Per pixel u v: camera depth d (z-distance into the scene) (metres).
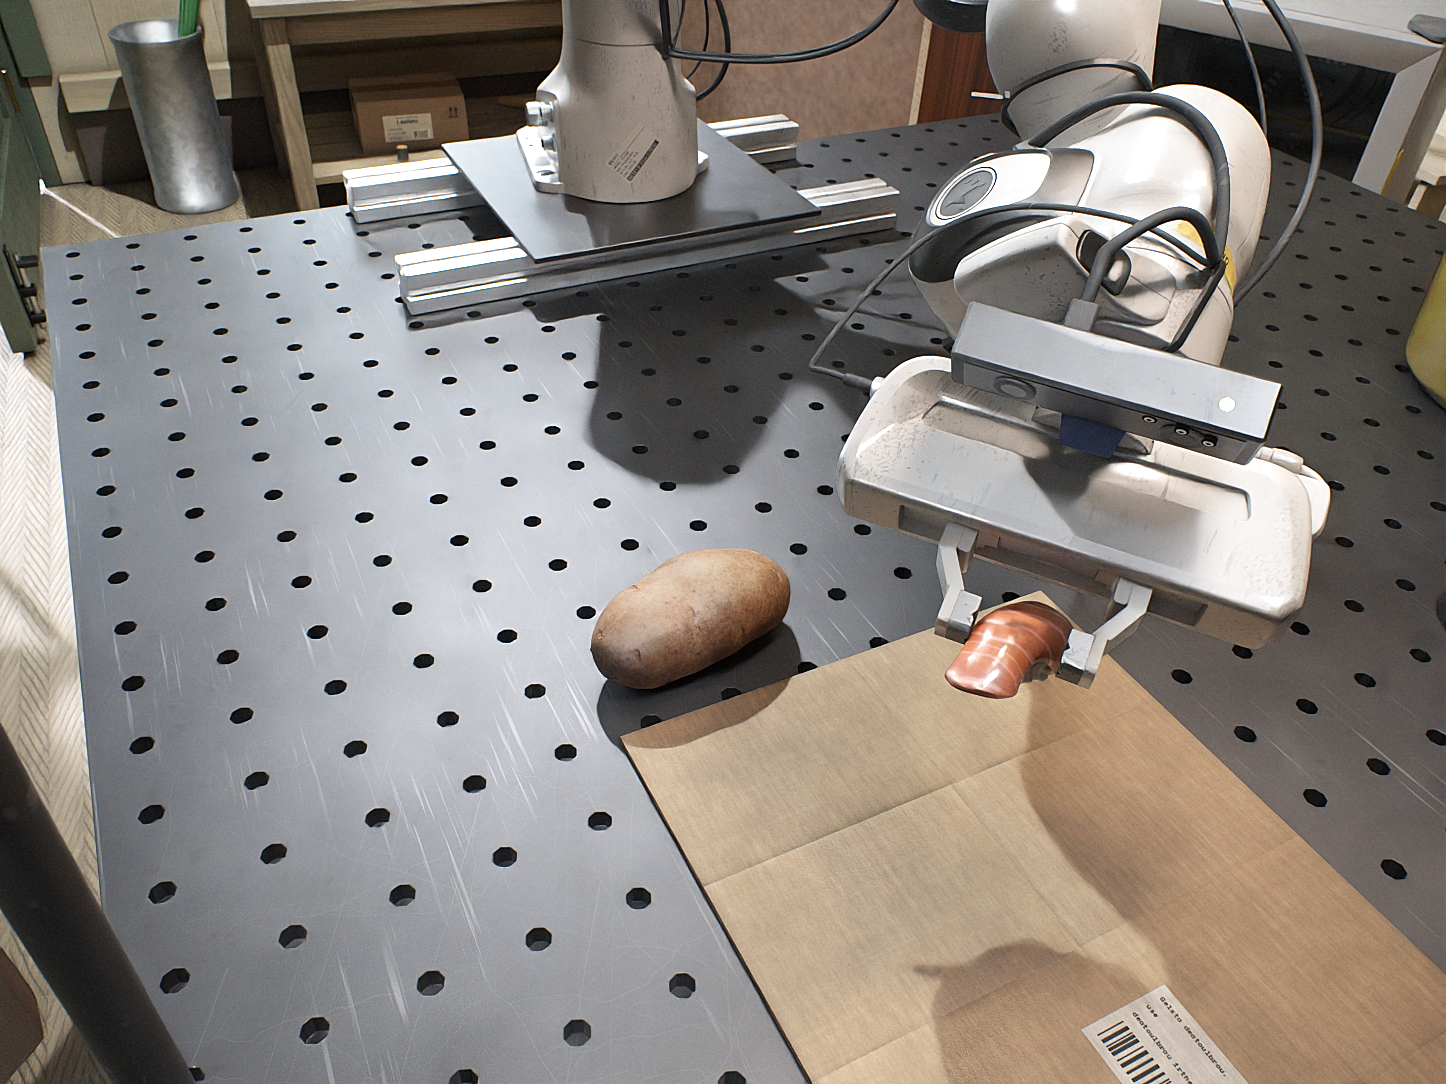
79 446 0.814
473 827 0.574
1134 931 0.539
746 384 0.920
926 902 0.546
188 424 0.841
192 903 0.533
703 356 0.952
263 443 0.826
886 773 0.607
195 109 2.740
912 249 0.558
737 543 0.760
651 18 0.995
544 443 0.842
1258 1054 0.494
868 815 0.585
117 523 0.748
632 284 1.056
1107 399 0.440
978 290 0.511
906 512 0.517
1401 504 0.829
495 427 0.856
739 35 2.137
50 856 0.260
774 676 0.665
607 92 1.027
